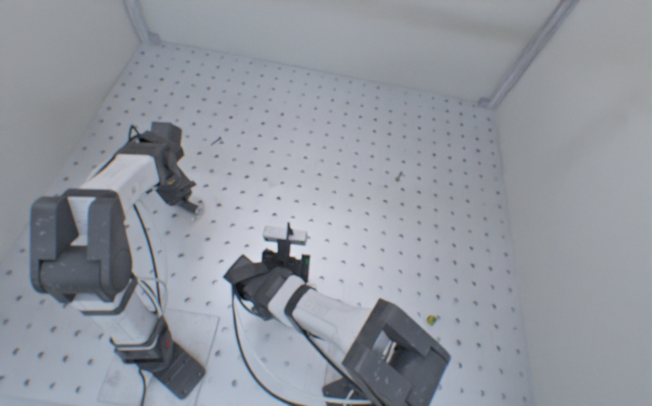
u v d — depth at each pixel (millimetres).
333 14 1023
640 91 655
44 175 860
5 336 718
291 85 1165
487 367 812
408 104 1193
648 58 651
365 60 1151
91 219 413
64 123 895
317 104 1139
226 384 728
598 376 639
